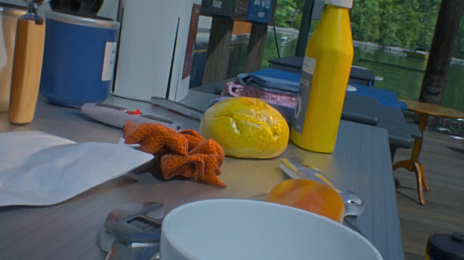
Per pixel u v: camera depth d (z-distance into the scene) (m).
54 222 0.375
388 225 0.489
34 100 0.614
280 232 0.291
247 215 0.290
